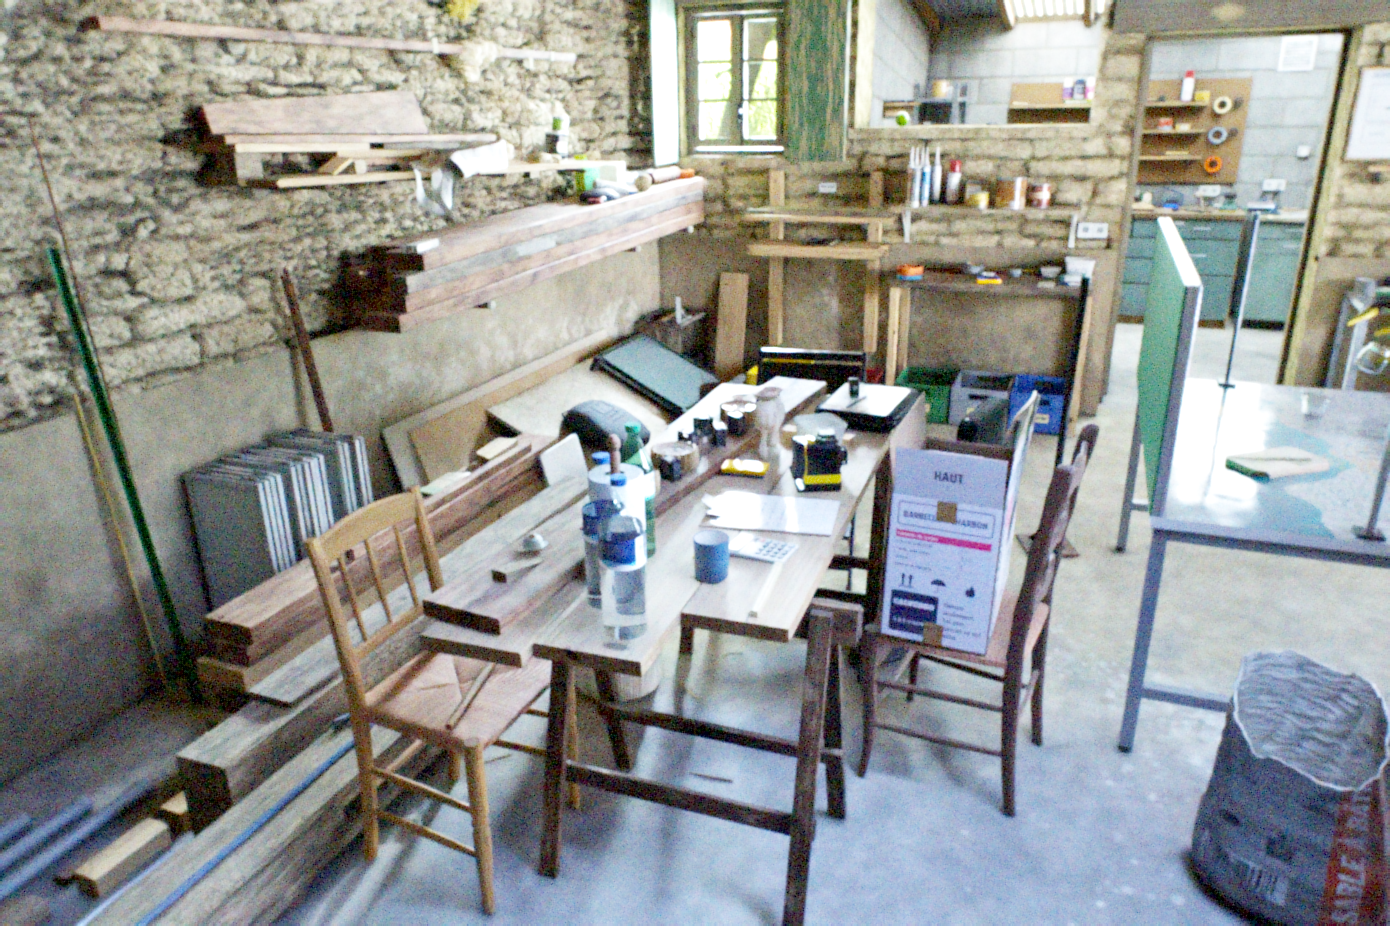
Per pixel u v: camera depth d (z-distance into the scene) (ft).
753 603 6.572
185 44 9.851
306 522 10.493
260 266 10.986
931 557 7.707
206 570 10.457
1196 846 7.422
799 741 6.825
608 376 17.472
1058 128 17.053
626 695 9.860
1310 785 6.604
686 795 7.247
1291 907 6.783
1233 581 12.093
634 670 5.944
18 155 8.411
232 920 6.821
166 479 10.005
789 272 19.740
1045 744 9.101
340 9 11.638
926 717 9.541
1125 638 10.867
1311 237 16.983
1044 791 8.483
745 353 20.675
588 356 17.858
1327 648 10.592
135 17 9.261
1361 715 6.902
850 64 18.057
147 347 9.698
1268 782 6.833
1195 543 8.110
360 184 12.406
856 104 18.228
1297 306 17.428
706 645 10.891
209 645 9.160
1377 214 15.789
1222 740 7.164
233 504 9.998
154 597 10.034
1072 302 17.921
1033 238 17.899
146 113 9.492
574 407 15.361
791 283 19.800
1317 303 16.475
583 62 17.006
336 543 7.155
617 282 19.009
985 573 7.574
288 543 10.255
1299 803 6.686
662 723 8.194
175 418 10.019
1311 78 24.259
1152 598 8.394
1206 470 9.105
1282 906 6.820
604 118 18.064
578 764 7.584
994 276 17.249
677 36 19.030
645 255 20.063
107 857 7.657
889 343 18.007
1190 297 7.490
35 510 8.767
